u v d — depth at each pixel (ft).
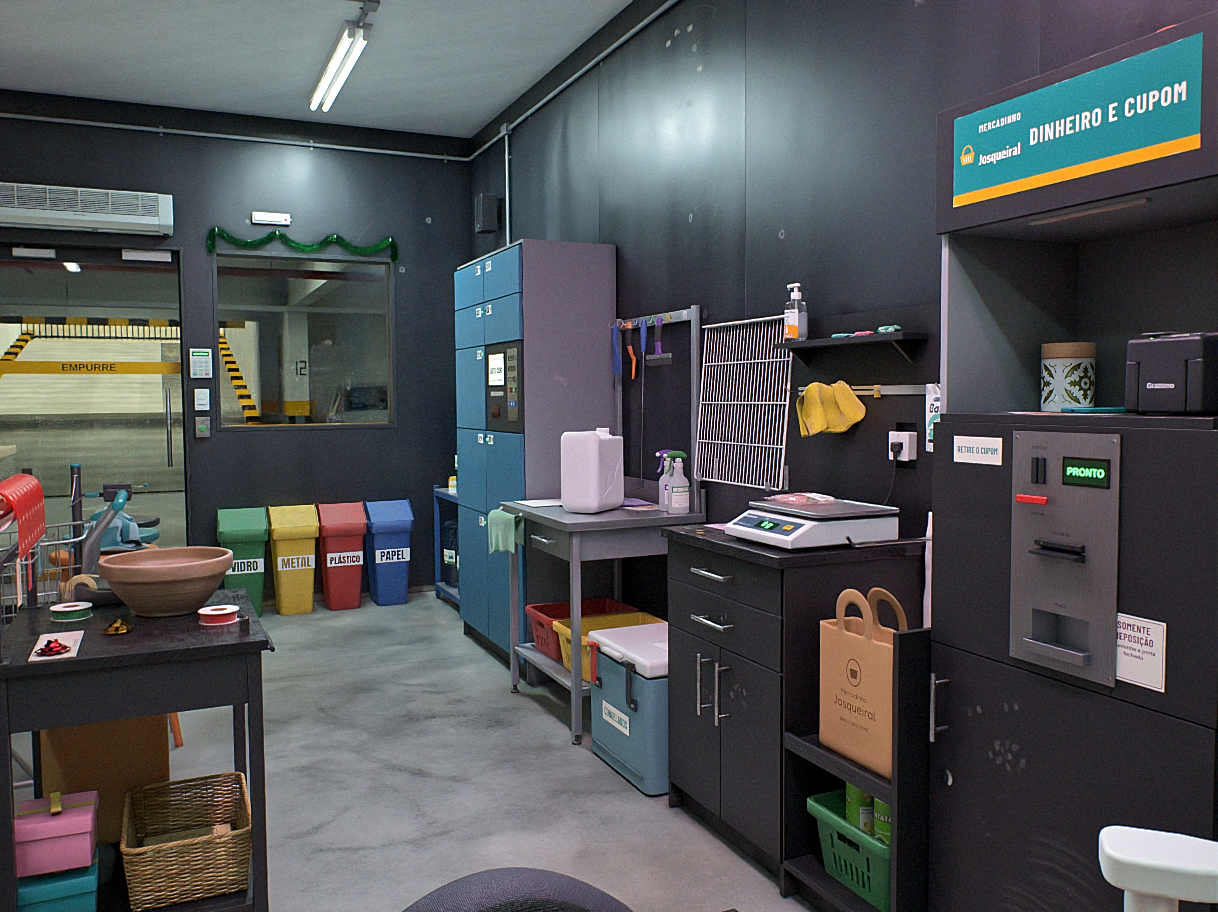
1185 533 4.913
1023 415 5.816
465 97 17.499
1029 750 5.851
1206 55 4.741
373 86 16.841
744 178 10.889
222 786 7.673
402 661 14.990
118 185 17.616
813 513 7.909
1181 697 4.959
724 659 8.569
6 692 5.920
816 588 7.828
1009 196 5.861
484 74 16.257
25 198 16.820
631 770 10.088
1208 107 4.740
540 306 13.530
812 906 7.731
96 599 7.584
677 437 12.492
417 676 14.179
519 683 13.795
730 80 11.091
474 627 15.845
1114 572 5.273
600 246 13.863
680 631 9.293
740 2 10.854
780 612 7.762
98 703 6.142
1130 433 5.176
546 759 10.902
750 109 10.737
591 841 8.888
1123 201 5.367
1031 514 5.767
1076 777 5.551
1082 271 6.878
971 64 7.824
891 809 6.628
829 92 9.476
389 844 8.859
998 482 6.006
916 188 8.432
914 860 6.666
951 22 8.006
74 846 6.249
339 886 8.104
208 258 18.297
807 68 9.782
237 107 17.996
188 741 11.561
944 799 6.510
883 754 6.966
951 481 6.365
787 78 10.095
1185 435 4.897
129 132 17.649
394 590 19.041
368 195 19.463
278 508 18.383
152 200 17.828
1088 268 6.833
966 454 6.237
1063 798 5.637
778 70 10.235
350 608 18.717
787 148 10.132
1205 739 4.850
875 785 6.772
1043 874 5.784
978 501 6.158
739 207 11.000
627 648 10.268
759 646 8.053
